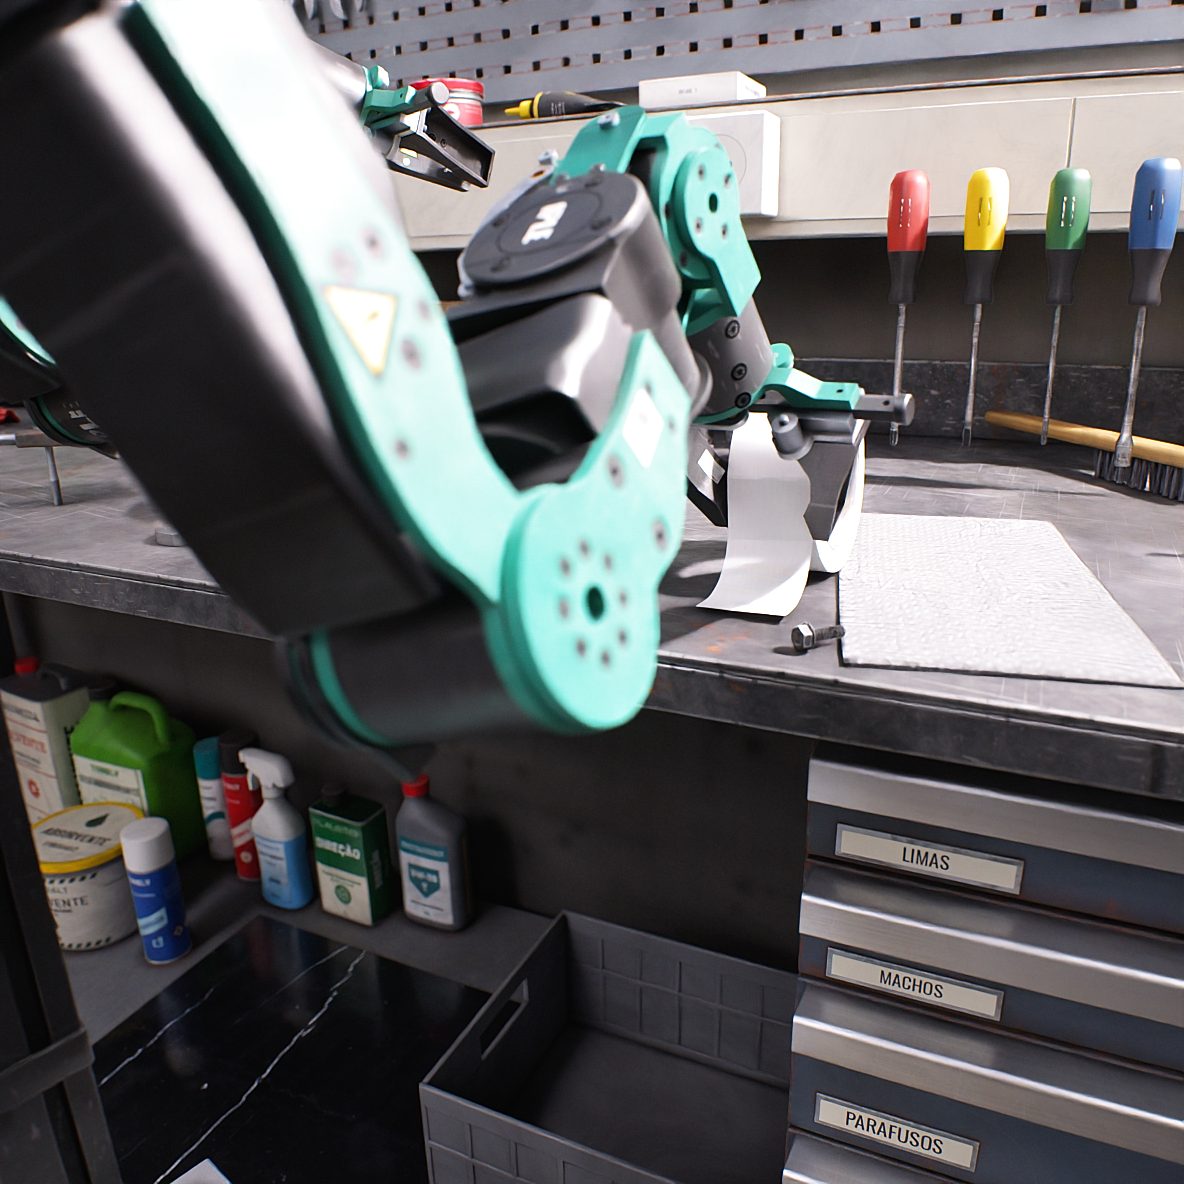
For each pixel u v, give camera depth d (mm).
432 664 223
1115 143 739
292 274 179
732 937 1335
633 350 277
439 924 1379
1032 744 384
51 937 348
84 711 1594
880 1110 538
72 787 1593
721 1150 1010
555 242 297
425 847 1345
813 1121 561
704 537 639
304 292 179
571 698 216
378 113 603
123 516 732
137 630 1698
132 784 1488
